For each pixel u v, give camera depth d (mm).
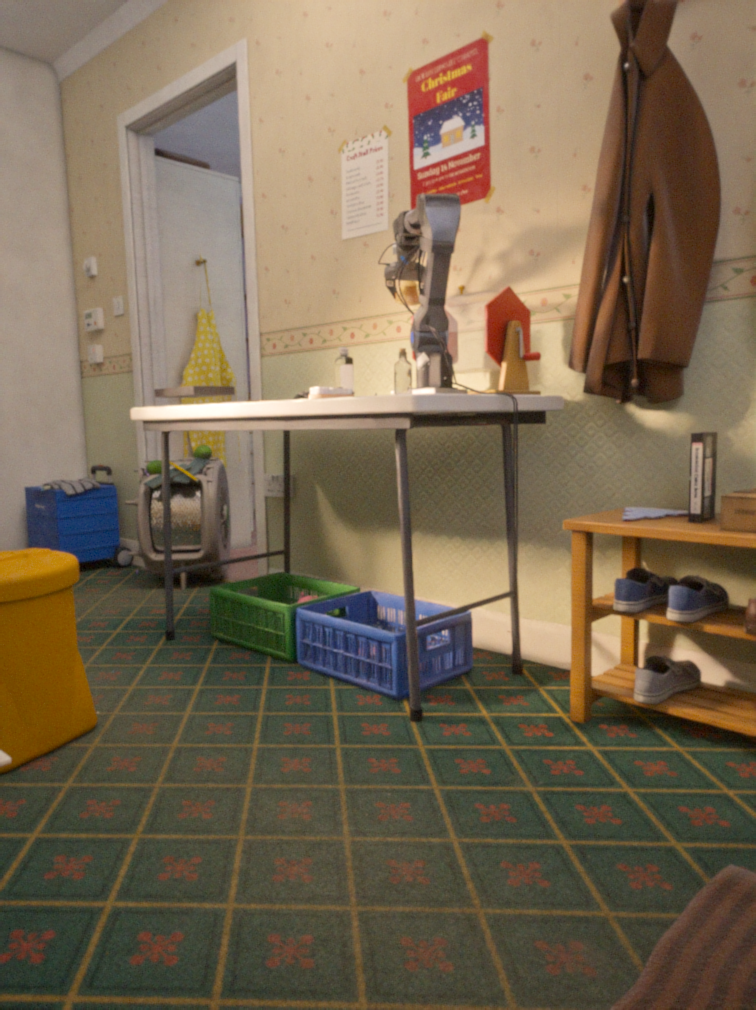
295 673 2053
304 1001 898
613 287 1676
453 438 2244
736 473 1693
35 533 3596
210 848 1221
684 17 1678
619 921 1027
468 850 1199
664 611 1618
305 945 992
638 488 1856
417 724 1694
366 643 1891
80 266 3795
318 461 2680
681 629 1816
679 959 940
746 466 1677
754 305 1634
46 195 3728
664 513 1664
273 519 2896
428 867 1156
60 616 1597
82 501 3479
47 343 3776
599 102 1831
